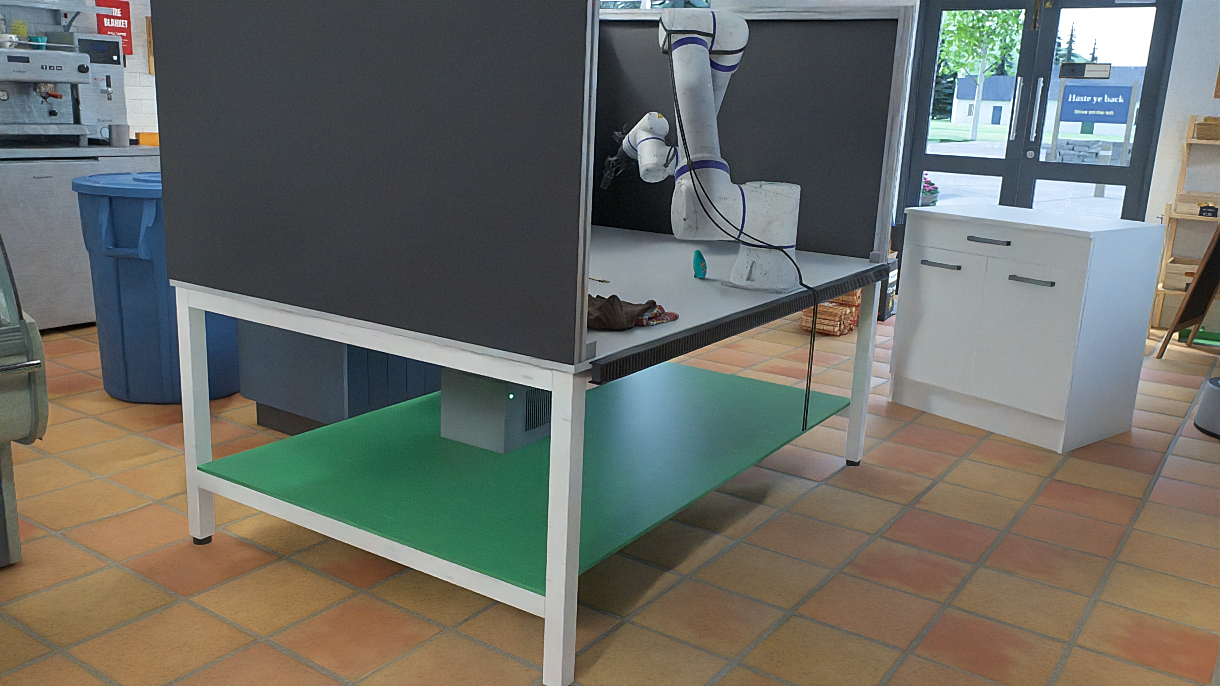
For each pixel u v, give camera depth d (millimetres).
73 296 5070
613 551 2376
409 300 2206
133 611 2476
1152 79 6340
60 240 4972
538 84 1923
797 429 3316
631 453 3022
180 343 2721
